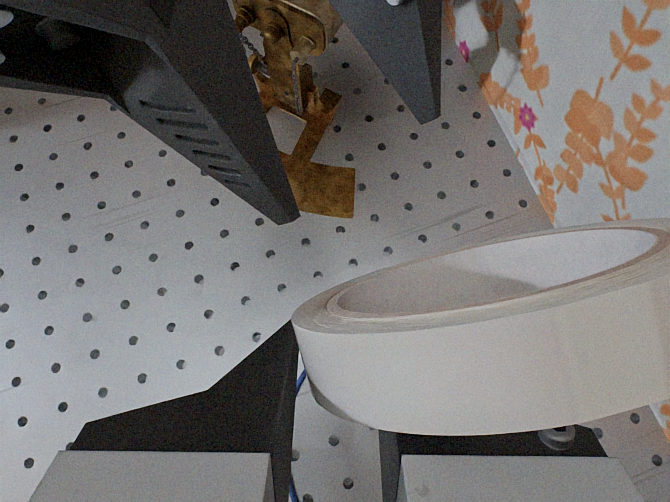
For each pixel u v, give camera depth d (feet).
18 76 0.268
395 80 0.453
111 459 0.257
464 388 0.243
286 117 1.109
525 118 0.989
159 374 0.941
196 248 1.018
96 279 1.000
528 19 0.874
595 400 0.230
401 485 0.260
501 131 1.092
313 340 0.314
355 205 1.042
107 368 0.946
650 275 0.237
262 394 0.321
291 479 0.875
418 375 0.254
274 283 0.993
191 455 0.259
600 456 0.267
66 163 1.081
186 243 1.025
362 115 1.109
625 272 0.255
